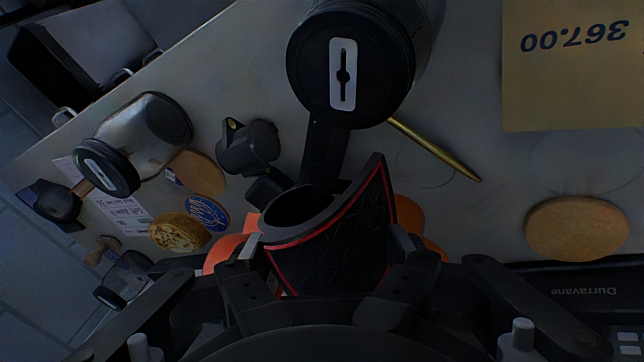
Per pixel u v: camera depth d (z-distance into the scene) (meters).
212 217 0.590
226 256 0.467
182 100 0.442
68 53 1.113
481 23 0.267
